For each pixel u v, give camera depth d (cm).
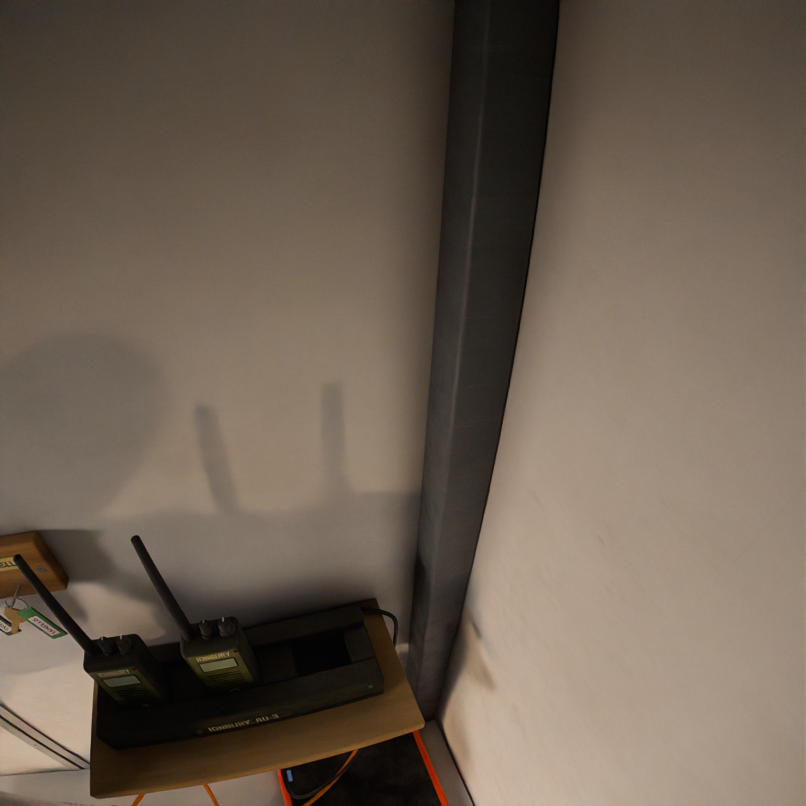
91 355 27.1
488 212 26.9
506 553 40.8
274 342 32.0
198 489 36.4
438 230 31.7
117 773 32.5
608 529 26.8
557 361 29.4
